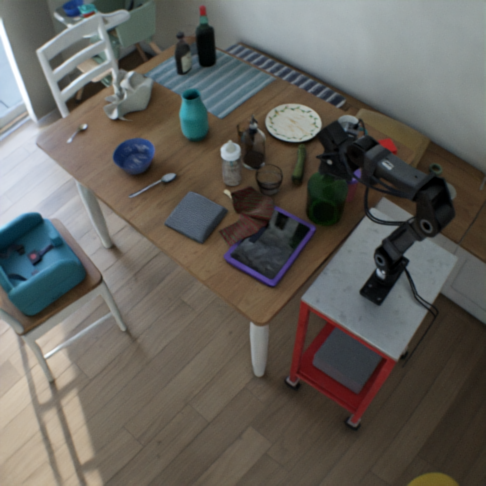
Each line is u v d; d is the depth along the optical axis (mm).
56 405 2073
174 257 1593
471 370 2104
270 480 1883
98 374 2161
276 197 1717
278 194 1724
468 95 1976
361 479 1865
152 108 1998
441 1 1759
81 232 2604
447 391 2057
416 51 2024
